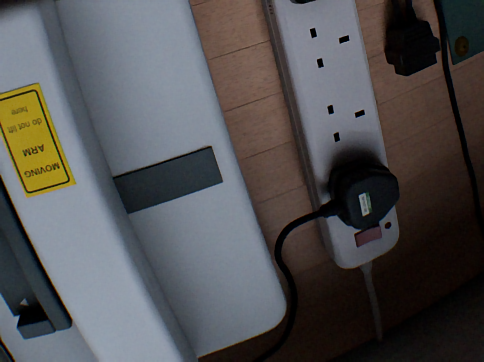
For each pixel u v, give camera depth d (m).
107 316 0.187
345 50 0.325
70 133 0.187
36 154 0.180
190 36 0.260
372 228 0.330
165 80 0.255
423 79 0.388
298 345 0.350
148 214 0.250
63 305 0.189
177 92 0.257
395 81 0.378
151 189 0.249
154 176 0.250
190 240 0.257
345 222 0.313
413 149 0.385
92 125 0.231
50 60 0.186
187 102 0.258
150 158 0.251
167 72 0.255
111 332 0.187
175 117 0.256
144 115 0.250
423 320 0.399
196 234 0.258
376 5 0.373
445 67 0.391
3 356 0.217
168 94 0.255
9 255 0.186
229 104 0.333
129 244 0.205
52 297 0.183
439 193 0.396
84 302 0.184
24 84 0.180
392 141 0.378
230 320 0.264
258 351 0.338
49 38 0.189
